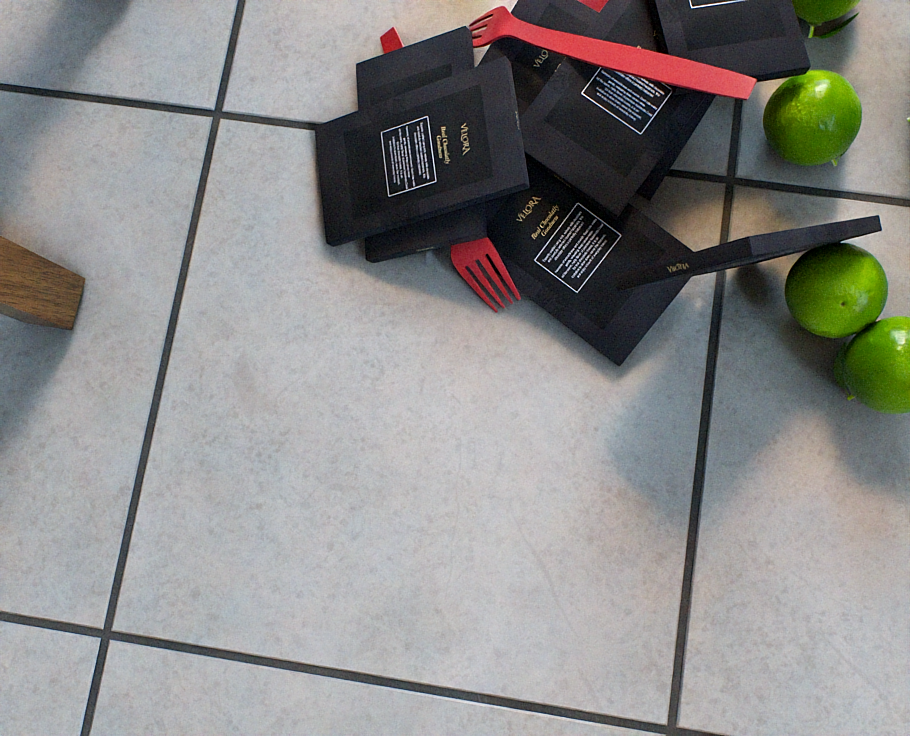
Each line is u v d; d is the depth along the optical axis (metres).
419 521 0.512
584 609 0.500
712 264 0.402
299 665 0.502
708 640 0.494
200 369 0.533
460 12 0.568
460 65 0.519
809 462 0.509
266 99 0.563
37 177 0.560
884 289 0.469
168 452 0.525
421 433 0.521
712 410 0.516
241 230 0.548
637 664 0.493
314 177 0.552
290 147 0.556
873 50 0.551
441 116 0.510
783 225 0.534
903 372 0.457
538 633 0.498
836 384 0.516
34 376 0.537
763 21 0.492
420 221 0.518
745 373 0.519
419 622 0.502
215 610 0.508
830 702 0.485
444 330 0.531
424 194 0.508
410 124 0.519
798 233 0.413
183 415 0.529
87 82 0.569
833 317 0.472
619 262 0.508
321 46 0.567
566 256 0.513
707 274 0.531
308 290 0.539
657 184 0.510
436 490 0.515
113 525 0.519
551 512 0.510
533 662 0.496
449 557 0.508
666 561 0.502
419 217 0.512
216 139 0.560
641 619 0.497
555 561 0.505
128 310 0.542
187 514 0.518
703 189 0.540
